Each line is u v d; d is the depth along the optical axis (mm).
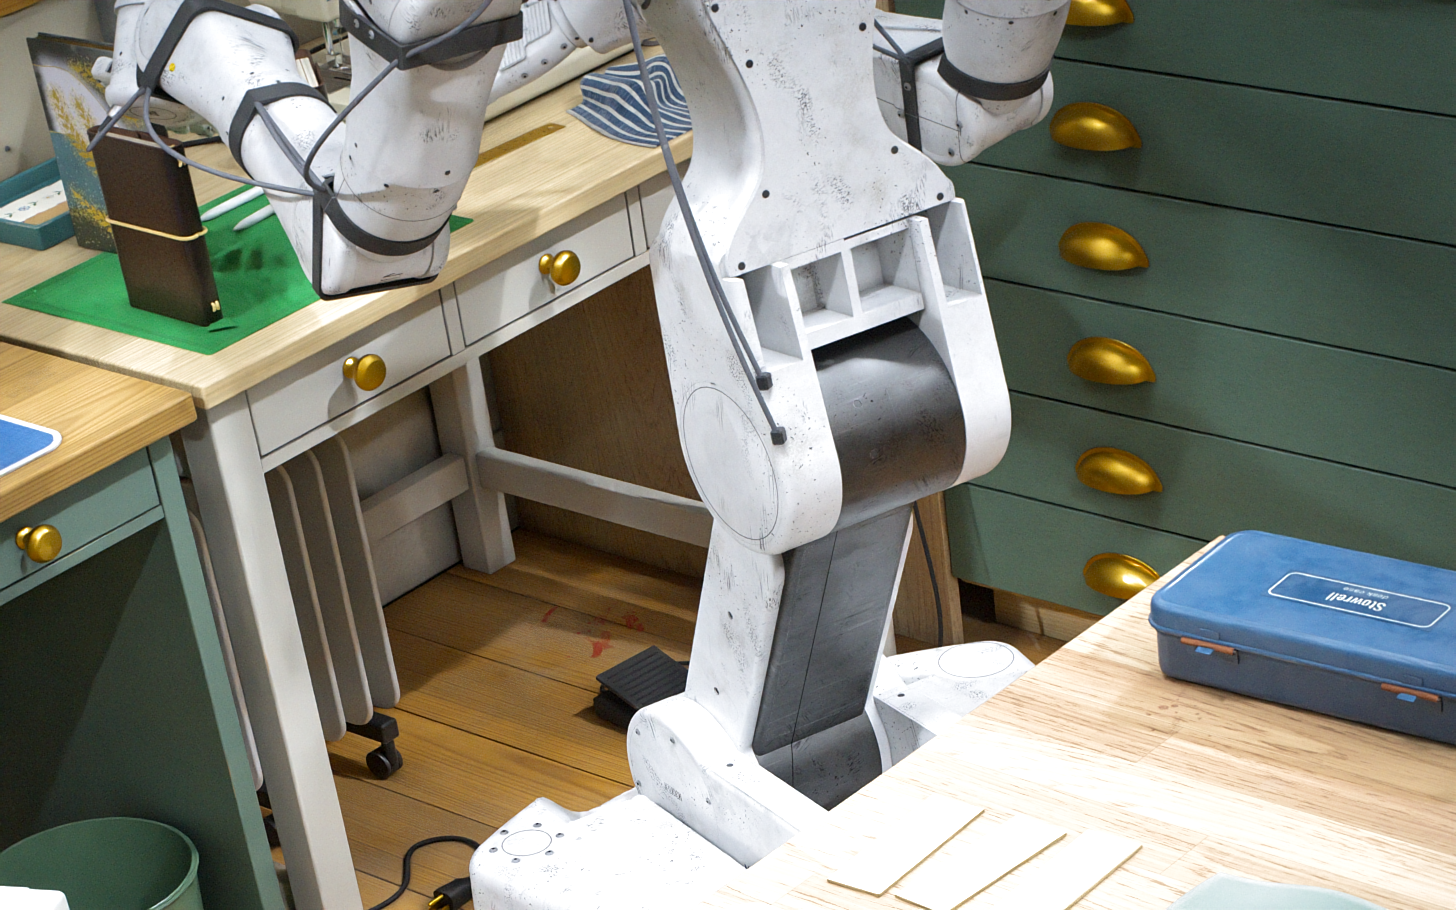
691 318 2523
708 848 2847
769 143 2434
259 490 3019
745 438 2529
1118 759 1945
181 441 3010
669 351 2576
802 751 2866
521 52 2964
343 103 3230
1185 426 3433
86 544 2905
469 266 3092
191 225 2957
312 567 3608
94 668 3168
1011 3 2561
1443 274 3133
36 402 2926
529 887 2843
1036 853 1873
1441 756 1902
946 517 3731
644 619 3980
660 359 3889
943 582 3774
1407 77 3049
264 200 3253
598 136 3278
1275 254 3247
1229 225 3265
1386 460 3288
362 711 3687
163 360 2965
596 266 3246
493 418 4129
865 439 2523
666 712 2869
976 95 2640
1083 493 3572
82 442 2844
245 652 3105
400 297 3042
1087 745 1963
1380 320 3207
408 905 3530
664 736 2876
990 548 3706
